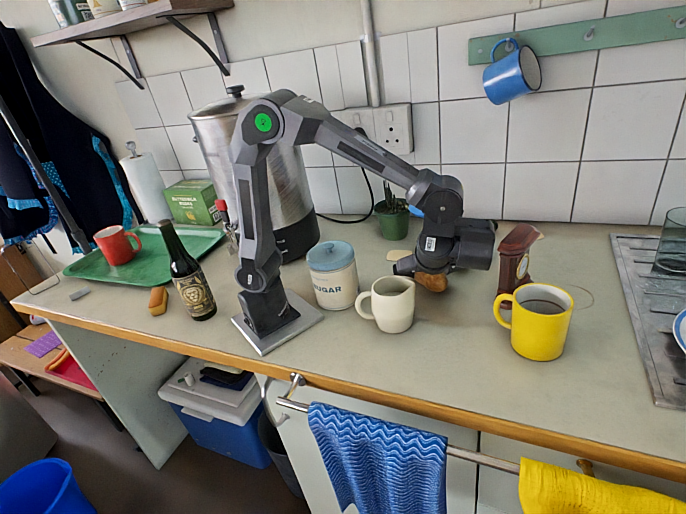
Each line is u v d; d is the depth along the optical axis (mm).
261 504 1354
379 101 937
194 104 1172
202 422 1422
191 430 1523
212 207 1253
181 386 1412
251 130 524
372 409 696
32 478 1351
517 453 600
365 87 937
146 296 951
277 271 740
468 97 857
